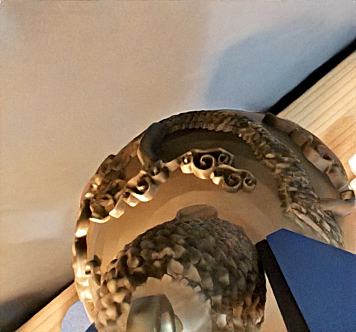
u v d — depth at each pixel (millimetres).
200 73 446
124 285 58
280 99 571
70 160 425
